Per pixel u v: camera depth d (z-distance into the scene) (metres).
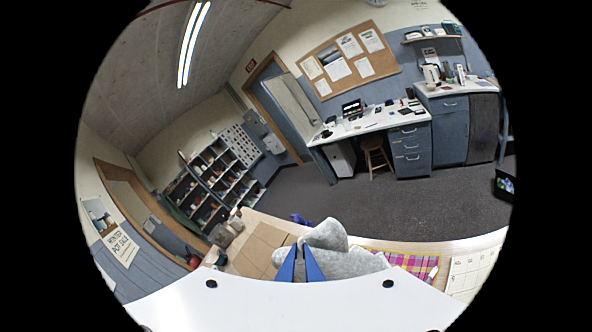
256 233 0.648
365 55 0.983
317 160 1.735
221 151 2.459
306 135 1.633
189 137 2.009
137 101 0.593
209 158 2.275
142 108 0.750
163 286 0.249
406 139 0.911
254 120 2.565
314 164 2.717
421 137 0.803
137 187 0.872
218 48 1.043
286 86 1.479
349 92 1.430
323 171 1.798
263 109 2.413
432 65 0.478
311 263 0.102
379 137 1.358
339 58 1.155
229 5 0.445
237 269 0.494
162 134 1.609
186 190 1.909
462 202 0.520
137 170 1.066
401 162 1.084
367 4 0.468
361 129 1.131
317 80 1.503
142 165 1.305
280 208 2.228
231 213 0.885
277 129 2.618
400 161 1.085
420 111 0.725
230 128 2.605
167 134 1.685
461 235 0.376
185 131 1.949
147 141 1.336
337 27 0.869
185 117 1.936
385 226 1.011
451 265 0.094
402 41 0.564
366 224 1.161
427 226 0.708
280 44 1.298
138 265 0.198
